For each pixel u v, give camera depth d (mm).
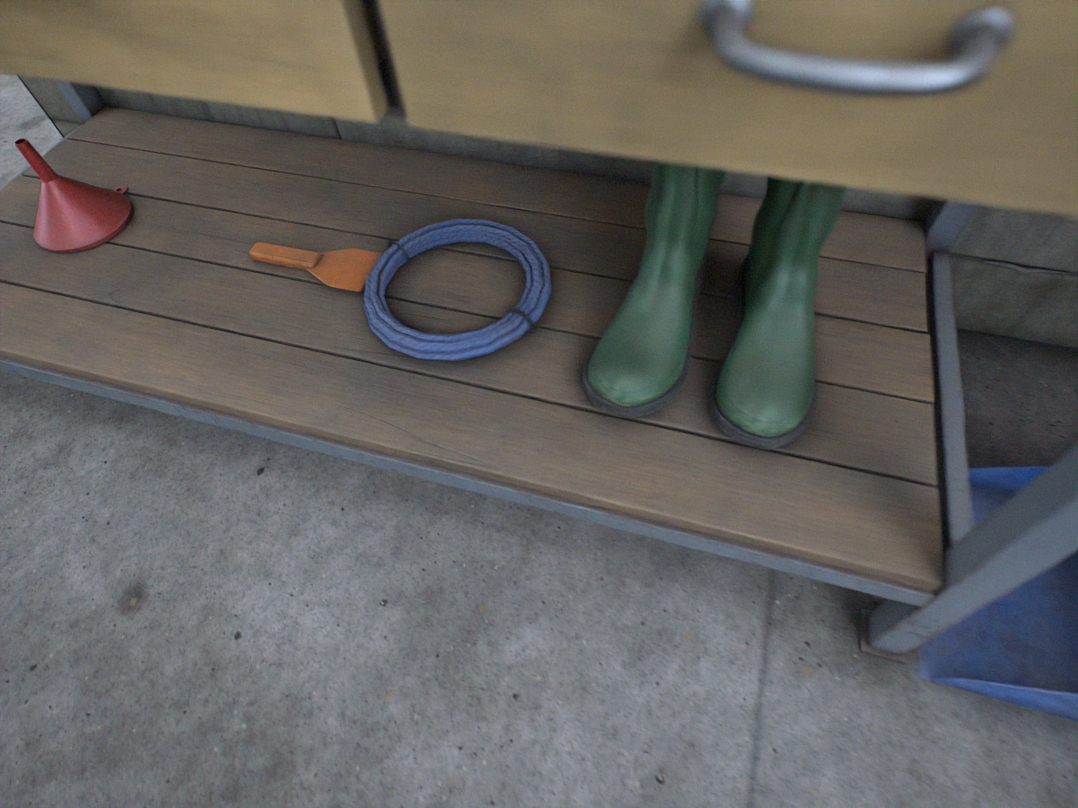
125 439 957
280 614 791
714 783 665
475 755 690
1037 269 879
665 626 761
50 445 957
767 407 632
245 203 955
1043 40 230
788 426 641
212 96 365
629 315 700
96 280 869
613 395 668
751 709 704
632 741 691
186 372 765
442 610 784
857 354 734
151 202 967
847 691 710
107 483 913
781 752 679
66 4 343
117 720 728
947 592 574
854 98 265
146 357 782
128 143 1067
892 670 721
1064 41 228
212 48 339
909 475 641
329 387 741
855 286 797
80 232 898
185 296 842
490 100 315
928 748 675
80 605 809
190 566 833
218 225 927
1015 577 520
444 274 844
